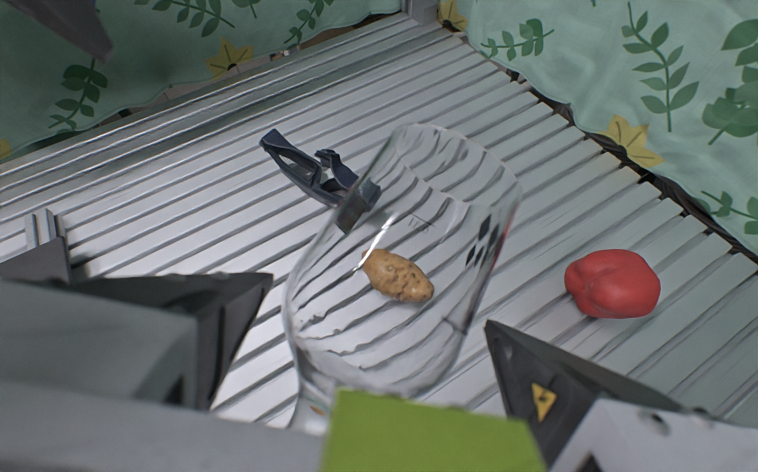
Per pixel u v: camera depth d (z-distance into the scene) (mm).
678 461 65
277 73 672
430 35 714
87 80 575
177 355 65
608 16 472
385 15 1757
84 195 539
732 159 430
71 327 61
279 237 486
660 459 65
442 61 669
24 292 66
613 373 103
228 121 609
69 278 428
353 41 714
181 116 621
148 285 87
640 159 517
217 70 663
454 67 658
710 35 387
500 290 434
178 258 480
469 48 686
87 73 570
